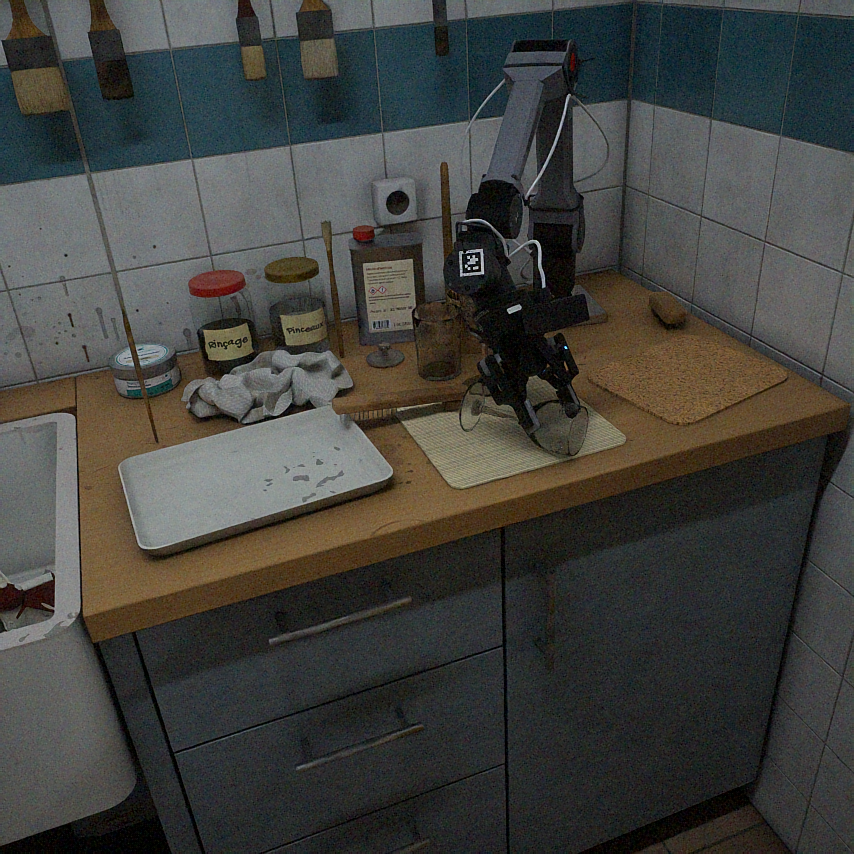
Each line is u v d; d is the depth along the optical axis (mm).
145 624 883
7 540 1281
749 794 1610
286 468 1061
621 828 1453
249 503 999
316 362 1238
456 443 1087
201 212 1297
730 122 1243
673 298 1376
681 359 1252
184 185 1269
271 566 906
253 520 941
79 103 1171
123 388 1254
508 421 1127
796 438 1111
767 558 1249
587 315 996
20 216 1210
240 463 1078
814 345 1184
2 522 1266
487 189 1048
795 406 1122
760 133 1189
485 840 1325
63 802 943
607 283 1544
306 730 1074
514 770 1268
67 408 1252
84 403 1256
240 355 1285
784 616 1333
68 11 1118
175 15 1164
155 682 954
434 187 1410
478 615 1088
